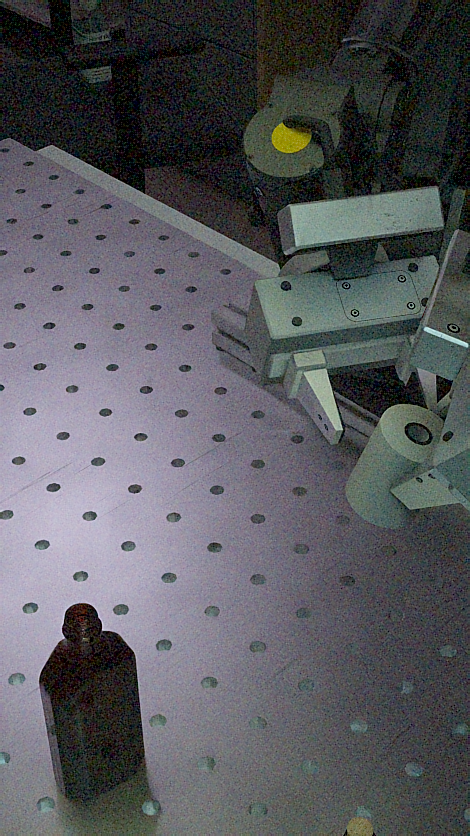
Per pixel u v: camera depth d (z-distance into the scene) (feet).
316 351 2.458
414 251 3.536
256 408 3.976
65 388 4.074
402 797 2.862
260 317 2.484
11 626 3.283
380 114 2.645
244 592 3.362
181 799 2.868
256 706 3.068
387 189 3.589
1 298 4.492
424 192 2.381
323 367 2.452
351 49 2.750
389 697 3.082
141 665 3.174
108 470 3.757
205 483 3.704
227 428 3.901
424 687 3.104
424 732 3.000
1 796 2.883
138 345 4.253
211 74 9.523
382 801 2.855
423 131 3.486
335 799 2.861
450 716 3.035
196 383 4.083
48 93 7.852
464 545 3.485
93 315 4.398
